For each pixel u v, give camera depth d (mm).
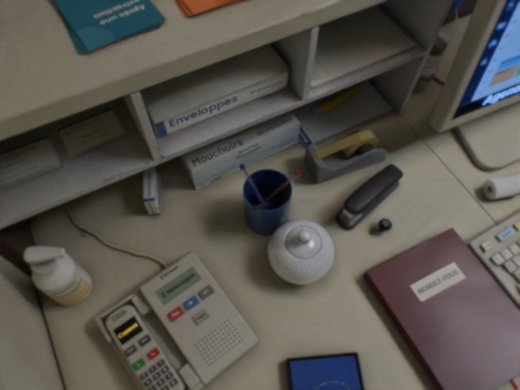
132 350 627
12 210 589
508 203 796
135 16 524
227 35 516
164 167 829
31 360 577
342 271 730
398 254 746
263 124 805
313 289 714
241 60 667
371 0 577
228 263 736
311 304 702
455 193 806
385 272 705
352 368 642
